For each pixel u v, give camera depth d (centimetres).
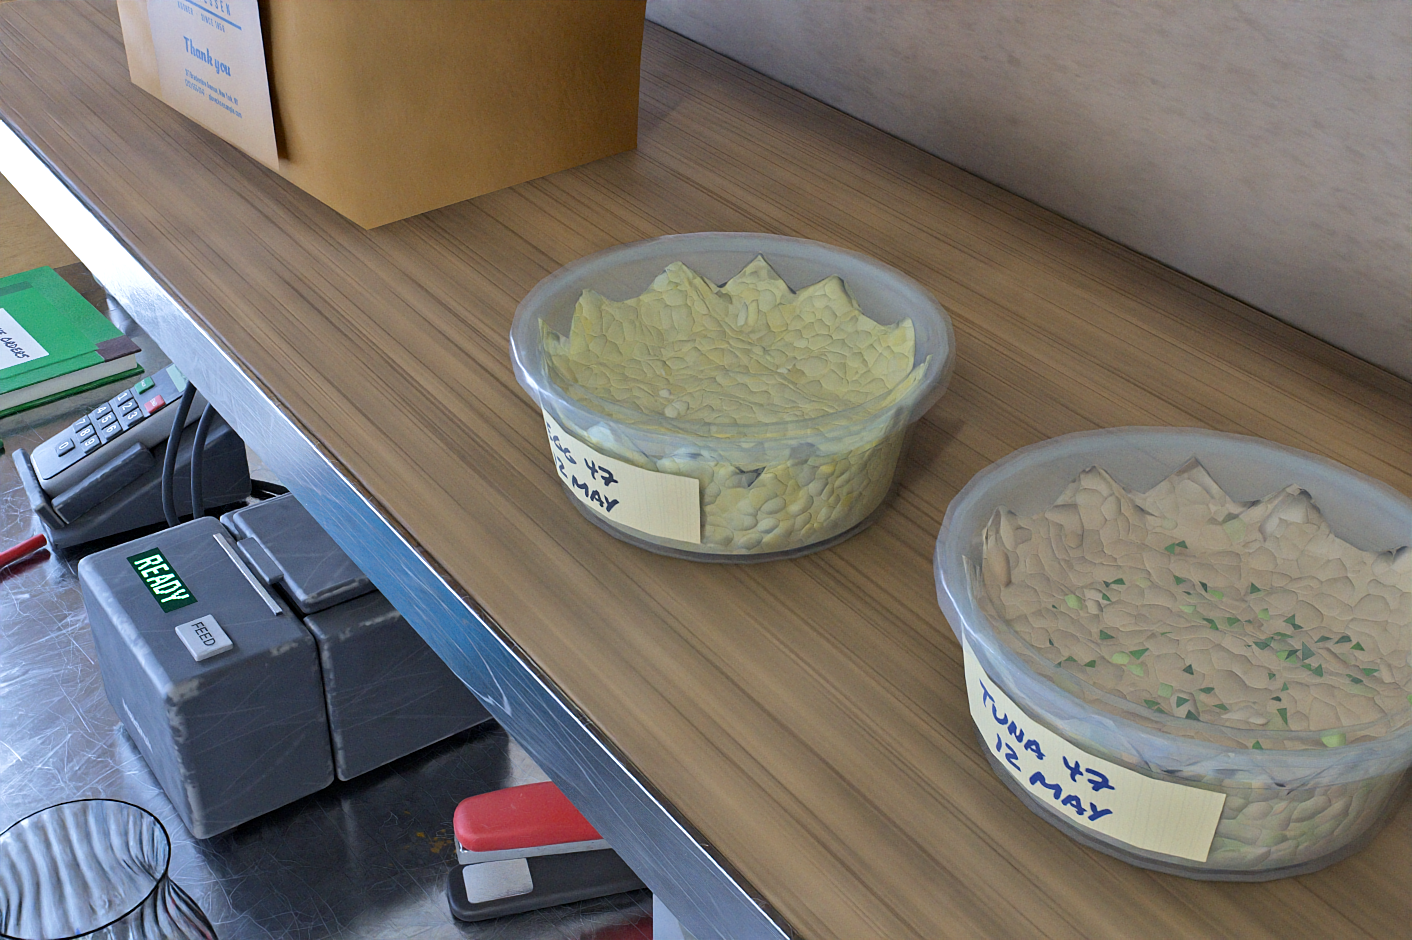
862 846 35.8
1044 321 56.1
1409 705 36.1
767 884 34.8
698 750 38.2
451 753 96.3
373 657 90.0
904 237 61.5
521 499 46.7
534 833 83.7
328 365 52.9
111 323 135.4
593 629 41.9
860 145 69.0
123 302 62.1
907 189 65.2
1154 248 60.4
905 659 41.0
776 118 71.4
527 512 46.2
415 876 88.3
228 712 85.9
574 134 66.1
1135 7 57.7
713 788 37.2
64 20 81.1
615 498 43.7
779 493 42.8
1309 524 38.7
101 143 68.1
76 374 129.7
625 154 67.8
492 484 47.3
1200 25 55.7
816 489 43.2
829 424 45.5
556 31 64.6
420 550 44.5
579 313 48.5
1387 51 50.4
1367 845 36.0
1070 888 34.8
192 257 59.3
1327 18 51.7
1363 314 54.0
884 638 41.7
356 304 56.5
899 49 68.3
